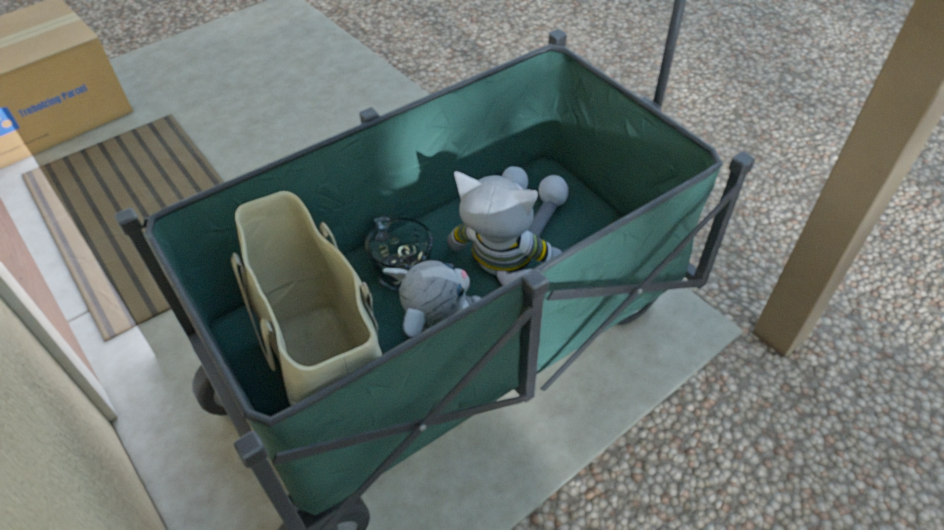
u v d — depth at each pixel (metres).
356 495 1.040
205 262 1.218
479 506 1.320
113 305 1.645
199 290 1.244
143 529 1.093
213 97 2.188
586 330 1.249
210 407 1.382
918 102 1.030
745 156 1.147
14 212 1.869
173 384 1.509
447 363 1.024
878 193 1.155
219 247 1.215
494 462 1.377
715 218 1.253
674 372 1.503
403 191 1.397
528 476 1.357
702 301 1.626
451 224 1.470
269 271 1.199
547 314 1.124
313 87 2.212
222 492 1.349
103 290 1.675
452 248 1.384
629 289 1.170
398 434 1.079
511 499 1.328
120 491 1.101
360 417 0.977
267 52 2.348
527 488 1.341
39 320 1.214
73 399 1.201
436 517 1.309
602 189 1.486
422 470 1.370
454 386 1.013
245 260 1.023
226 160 1.990
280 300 1.257
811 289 1.370
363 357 0.926
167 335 1.595
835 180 1.206
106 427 1.370
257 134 2.064
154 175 1.946
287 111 2.133
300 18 2.487
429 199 1.466
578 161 1.518
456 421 1.167
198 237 1.175
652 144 1.286
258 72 2.273
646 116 1.267
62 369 1.284
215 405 1.388
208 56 2.340
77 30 1.979
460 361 1.044
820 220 1.272
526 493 1.335
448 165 1.430
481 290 1.352
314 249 1.209
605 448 1.394
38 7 2.068
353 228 1.382
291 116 2.117
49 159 2.009
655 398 1.463
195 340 1.306
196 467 1.384
